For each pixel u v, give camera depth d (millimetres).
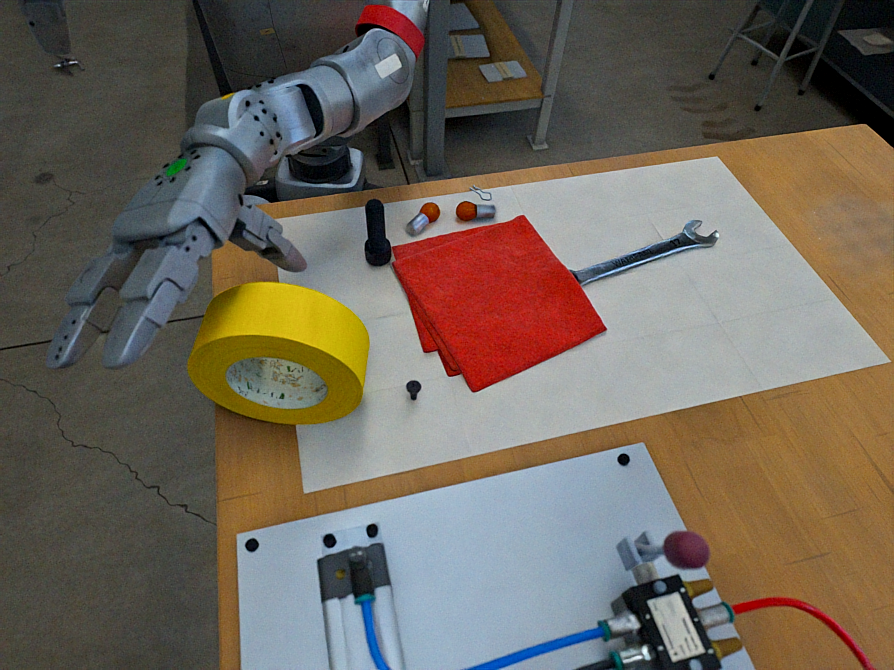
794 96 2465
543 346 552
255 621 397
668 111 2365
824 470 491
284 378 492
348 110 508
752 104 2417
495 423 507
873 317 594
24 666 1137
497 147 2183
